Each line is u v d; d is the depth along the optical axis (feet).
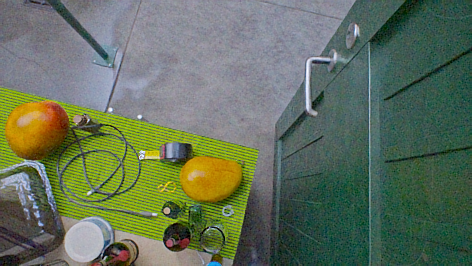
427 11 1.277
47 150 2.413
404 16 1.456
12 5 5.944
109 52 5.793
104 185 2.580
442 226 1.084
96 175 2.592
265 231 5.334
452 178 1.071
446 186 1.098
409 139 1.350
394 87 1.478
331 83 2.352
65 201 2.557
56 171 2.594
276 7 5.984
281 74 5.774
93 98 5.672
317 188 2.759
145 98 5.681
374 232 1.555
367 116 1.667
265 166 5.507
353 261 1.729
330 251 2.128
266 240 5.311
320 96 2.733
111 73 5.749
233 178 2.404
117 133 2.649
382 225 1.540
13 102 2.683
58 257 2.491
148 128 2.657
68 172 2.594
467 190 1.000
